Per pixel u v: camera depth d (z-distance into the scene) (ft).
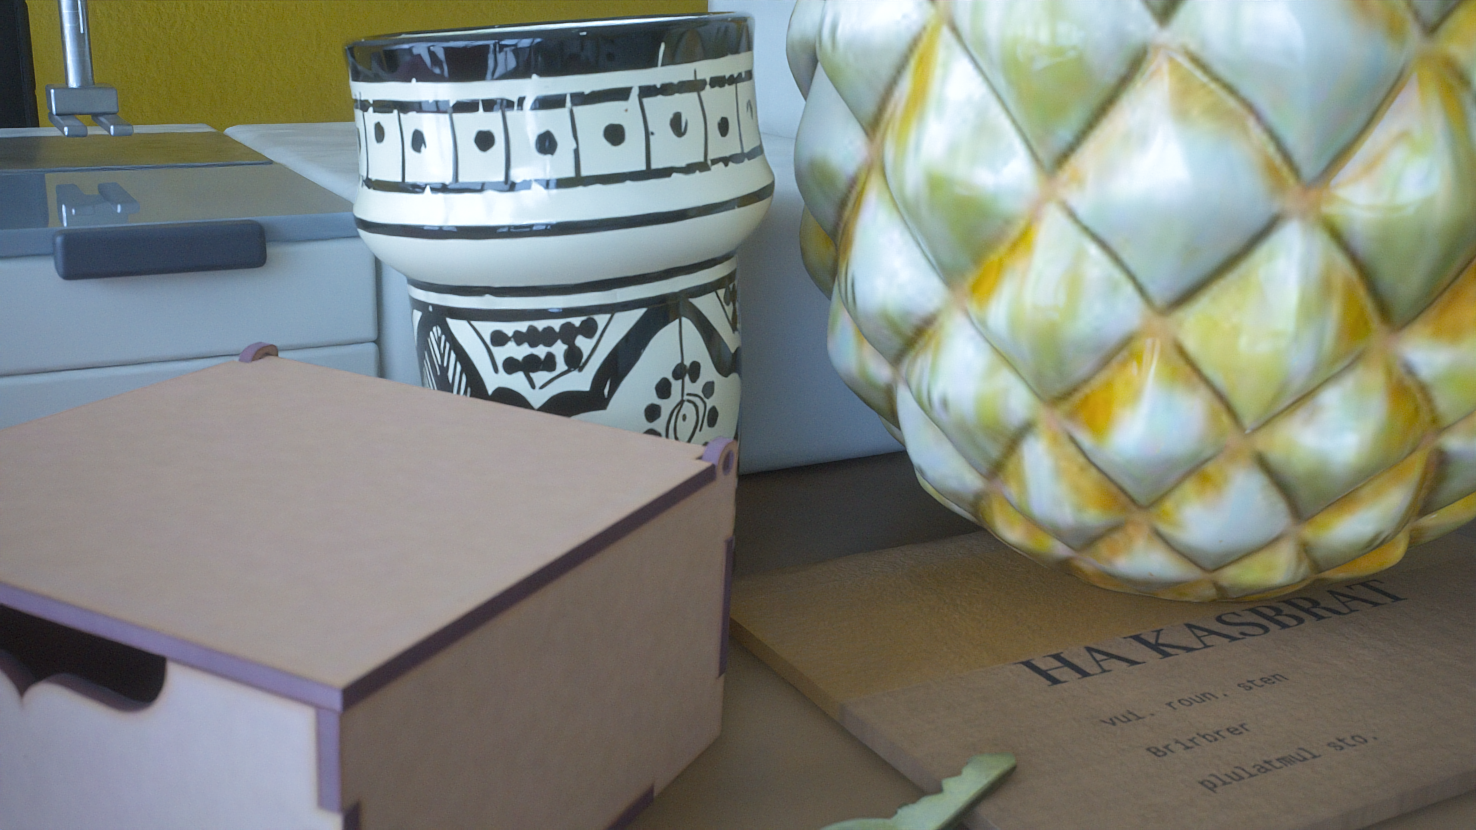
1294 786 0.827
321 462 0.781
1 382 1.016
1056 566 1.071
